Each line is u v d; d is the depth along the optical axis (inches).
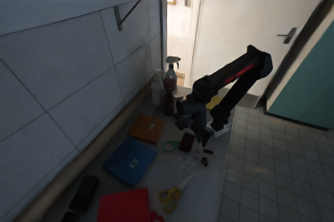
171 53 98.36
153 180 24.06
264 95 91.22
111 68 24.59
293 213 50.84
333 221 49.99
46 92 16.57
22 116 15.27
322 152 67.41
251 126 76.76
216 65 77.46
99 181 23.61
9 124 14.57
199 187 23.48
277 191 55.31
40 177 19.08
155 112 34.77
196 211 21.24
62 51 16.80
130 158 25.51
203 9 63.44
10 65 13.37
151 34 32.68
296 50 68.23
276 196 54.13
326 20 53.25
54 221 20.23
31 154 17.21
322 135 74.03
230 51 70.42
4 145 14.77
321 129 76.10
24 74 14.39
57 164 20.69
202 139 23.33
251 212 50.44
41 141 17.73
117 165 24.54
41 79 15.76
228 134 30.87
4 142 14.69
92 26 19.22
